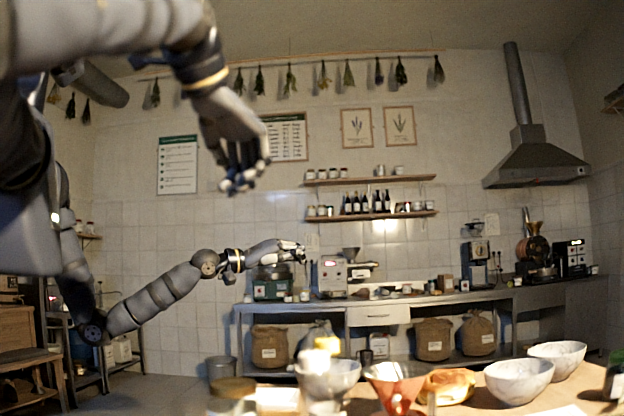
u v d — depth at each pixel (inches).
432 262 151.28
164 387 135.86
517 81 150.28
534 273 129.61
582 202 148.33
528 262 135.91
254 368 135.24
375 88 163.45
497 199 152.33
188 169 165.27
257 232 159.14
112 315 34.44
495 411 23.43
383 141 159.92
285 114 164.51
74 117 148.50
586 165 131.45
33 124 17.54
